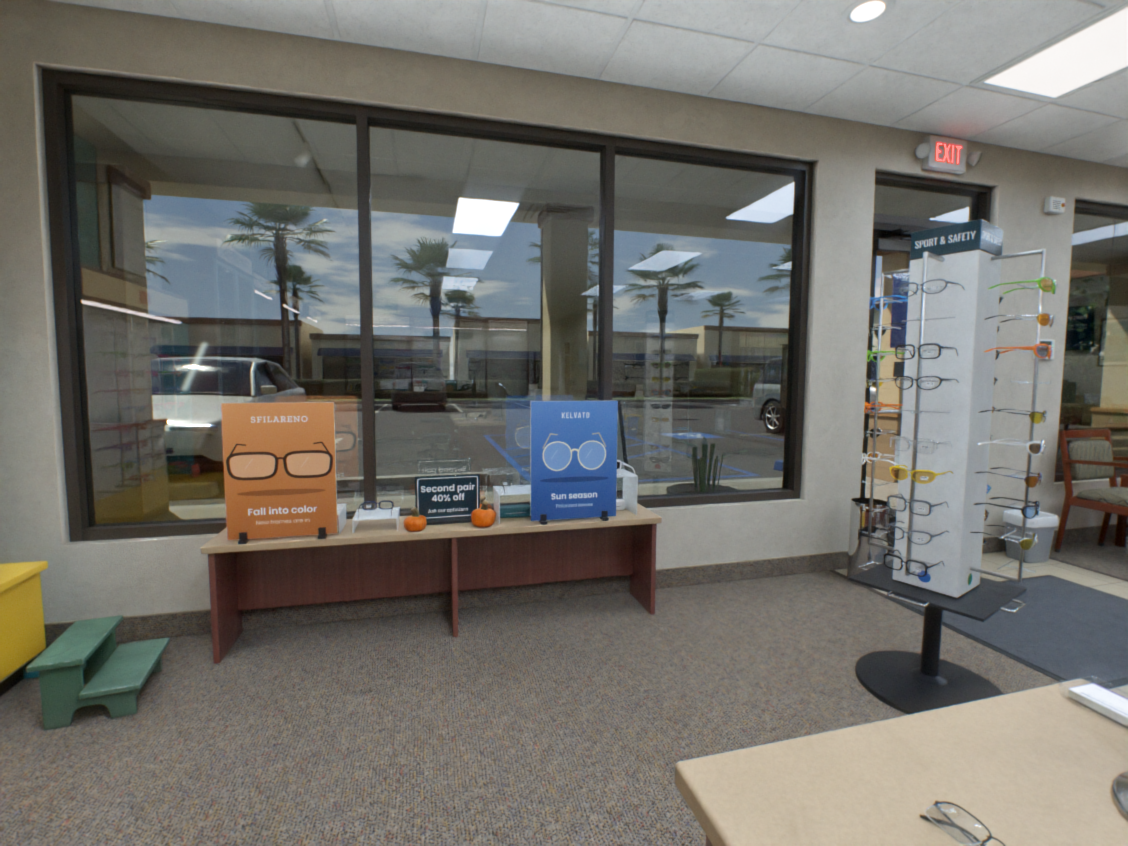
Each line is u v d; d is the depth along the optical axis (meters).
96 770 1.563
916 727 0.658
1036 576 3.164
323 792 1.498
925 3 2.090
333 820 1.402
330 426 2.221
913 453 1.812
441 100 2.505
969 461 1.820
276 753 1.651
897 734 0.645
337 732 1.755
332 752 1.660
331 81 2.380
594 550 2.809
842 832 0.504
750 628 2.511
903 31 2.265
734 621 2.584
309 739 1.718
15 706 1.858
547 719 1.834
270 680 2.051
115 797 1.463
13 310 2.147
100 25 2.145
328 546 2.470
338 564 2.488
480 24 2.265
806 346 3.178
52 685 1.734
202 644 2.319
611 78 2.661
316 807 1.444
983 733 0.645
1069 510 3.559
